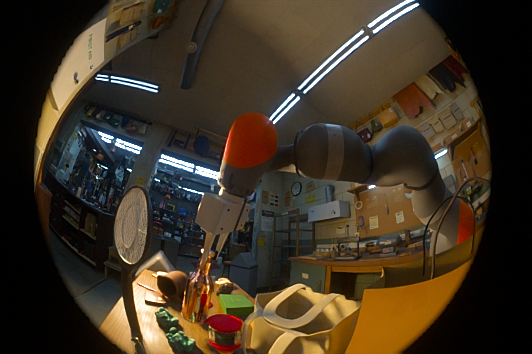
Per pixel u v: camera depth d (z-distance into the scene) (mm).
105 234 1002
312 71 1368
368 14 490
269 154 330
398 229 996
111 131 1595
